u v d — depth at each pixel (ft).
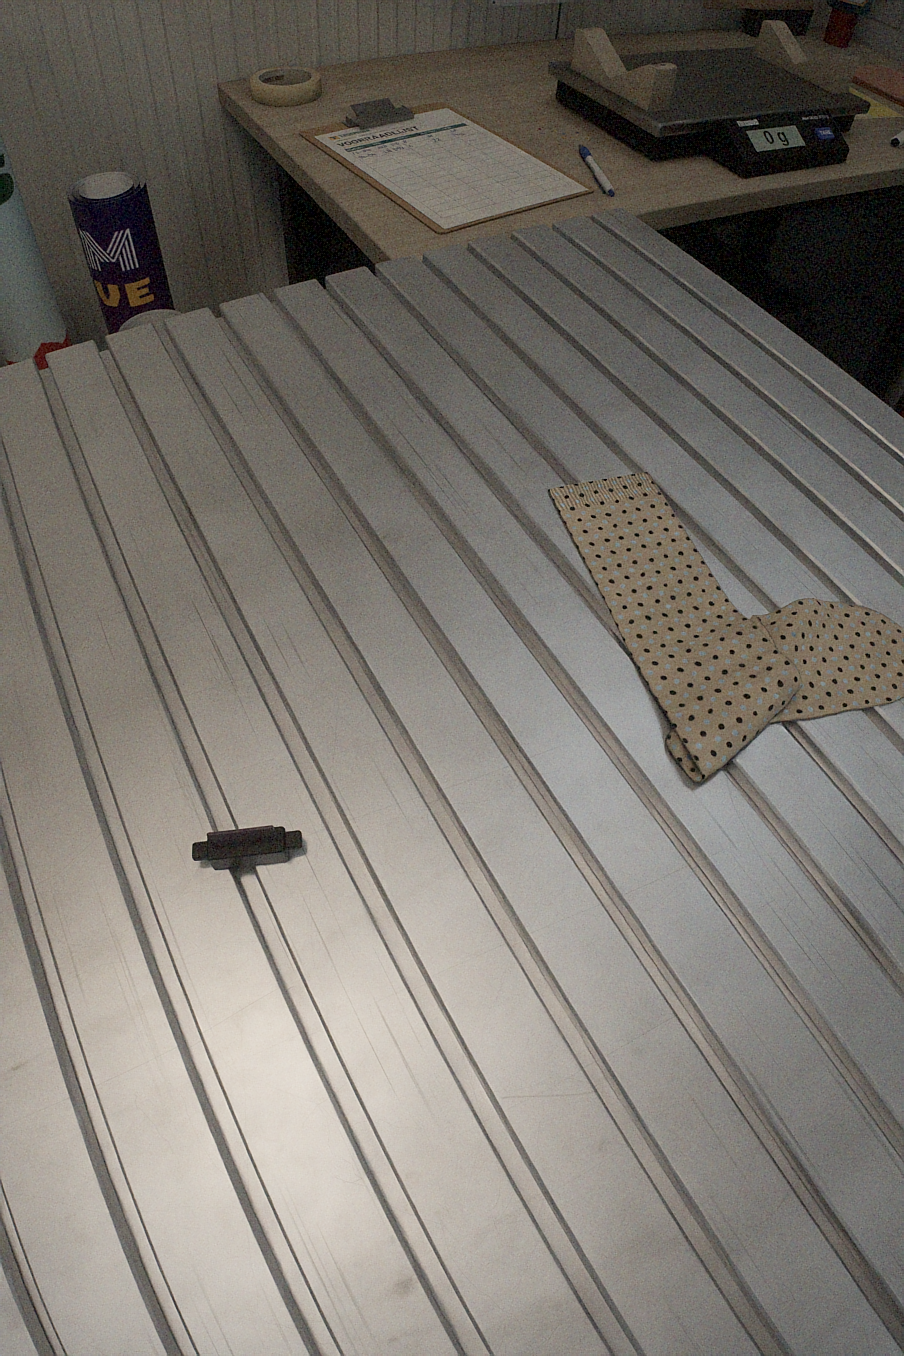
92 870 1.105
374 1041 0.992
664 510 1.583
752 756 1.266
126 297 3.148
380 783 1.209
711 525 1.574
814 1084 0.973
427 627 1.439
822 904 1.122
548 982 1.075
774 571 1.508
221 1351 0.771
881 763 1.266
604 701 1.316
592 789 1.219
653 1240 0.863
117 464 1.603
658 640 1.386
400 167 2.959
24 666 1.303
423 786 1.251
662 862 1.153
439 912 1.096
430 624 1.422
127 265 3.041
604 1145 0.927
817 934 1.095
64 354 1.823
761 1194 0.894
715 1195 0.893
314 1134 0.922
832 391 1.872
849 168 3.292
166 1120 0.920
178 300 4.322
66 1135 0.899
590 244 2.236
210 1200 0.869
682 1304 0.819
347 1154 0.910
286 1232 0.854
